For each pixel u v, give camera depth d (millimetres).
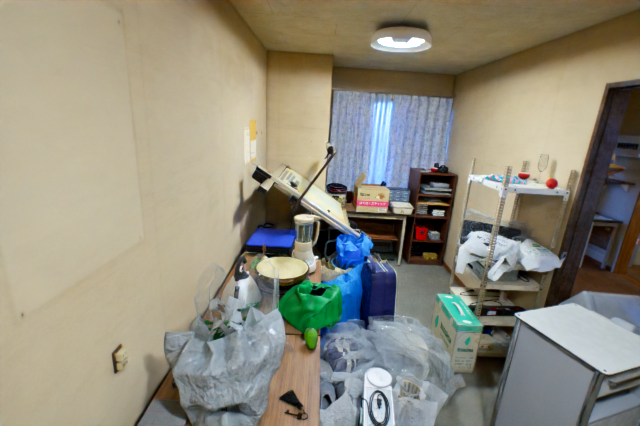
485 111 3457
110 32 955
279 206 3975
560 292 2331
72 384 880
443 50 3025
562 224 2287
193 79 1579
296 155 3806
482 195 3423
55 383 820
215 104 1922
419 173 4022
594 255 4775
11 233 680
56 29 764
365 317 2355
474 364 2423
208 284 1974
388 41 2469
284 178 3162
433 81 4295
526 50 2807
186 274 1625
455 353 2395
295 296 1757
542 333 1500
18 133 683
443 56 3271
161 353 1398
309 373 1382
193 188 1655
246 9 2225
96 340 968
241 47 2440
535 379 1558
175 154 1428
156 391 1371
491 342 2584
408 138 4374
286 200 3955
